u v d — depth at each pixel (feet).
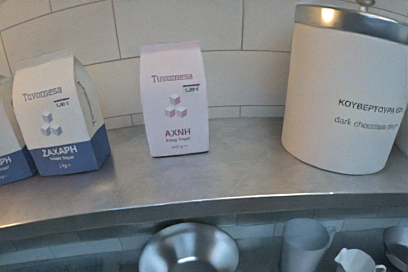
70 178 1.134
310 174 1.145
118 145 1.329
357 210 2.316
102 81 1.278
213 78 1.377
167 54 0.938
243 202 1.047
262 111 1.568
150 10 1.041
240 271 2.153
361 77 0.833
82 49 1.117
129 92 1.360
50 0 0.868
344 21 0.711
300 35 0.874
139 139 1.366
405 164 1.273
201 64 0.967
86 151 1.077
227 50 1.262
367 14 0.662
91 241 2.178
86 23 1.018
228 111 1.544
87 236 2.129
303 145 1.158
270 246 2.329
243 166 1.171
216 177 1.111
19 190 1.095
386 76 0.813
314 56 0.869
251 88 1.448
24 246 2.080
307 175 1.138
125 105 1.414
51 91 0.861
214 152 1.254
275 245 2.337
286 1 1.075
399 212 2.393
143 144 1.323
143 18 1.066
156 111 1.052
